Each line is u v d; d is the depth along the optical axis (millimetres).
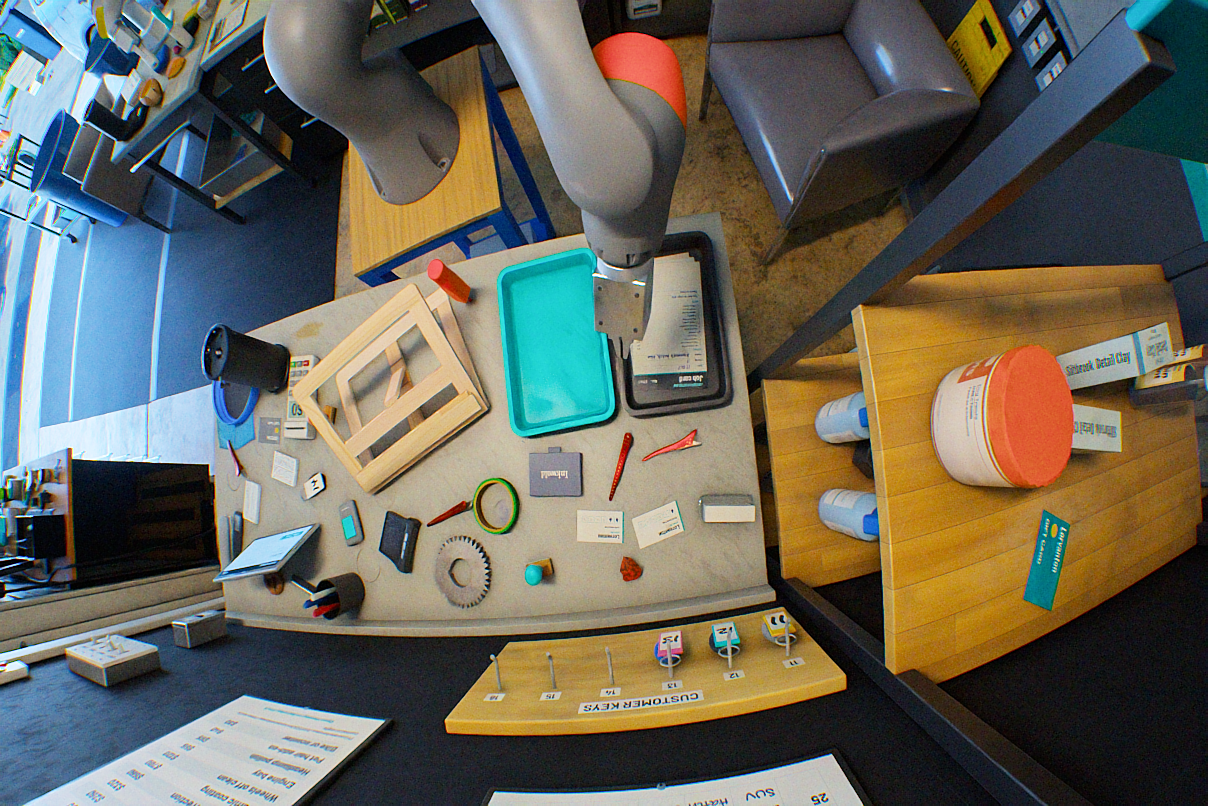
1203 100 88
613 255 470
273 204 1989
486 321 845
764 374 734
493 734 420
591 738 403
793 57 1254
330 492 852
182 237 2083
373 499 841
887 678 353
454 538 801
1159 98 98
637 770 343
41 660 406
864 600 604
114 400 2070
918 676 323
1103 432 265
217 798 250
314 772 322
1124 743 159
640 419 803
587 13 1481
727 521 726
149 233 2149
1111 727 178
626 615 729
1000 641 329
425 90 759
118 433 2043
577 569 792
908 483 354
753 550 765
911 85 1091
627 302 530
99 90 1504
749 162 1748
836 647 487
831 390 735
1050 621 322
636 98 348
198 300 2009
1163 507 308
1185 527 299
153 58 974
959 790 211
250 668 567
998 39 849
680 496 785
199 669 530
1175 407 314
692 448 790
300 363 848
